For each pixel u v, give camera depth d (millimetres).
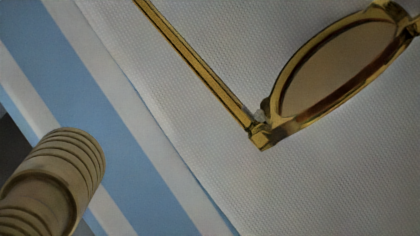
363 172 371
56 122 380
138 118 375
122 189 387
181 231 391
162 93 368
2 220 136
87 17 362
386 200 374
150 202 387
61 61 371
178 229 390
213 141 373
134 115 375
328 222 380
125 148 380
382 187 373
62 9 363
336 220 379
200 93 367
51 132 180
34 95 377
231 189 379
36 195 149
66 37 367
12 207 142
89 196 166
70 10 363
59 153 166
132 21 359
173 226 390
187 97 368
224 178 378
